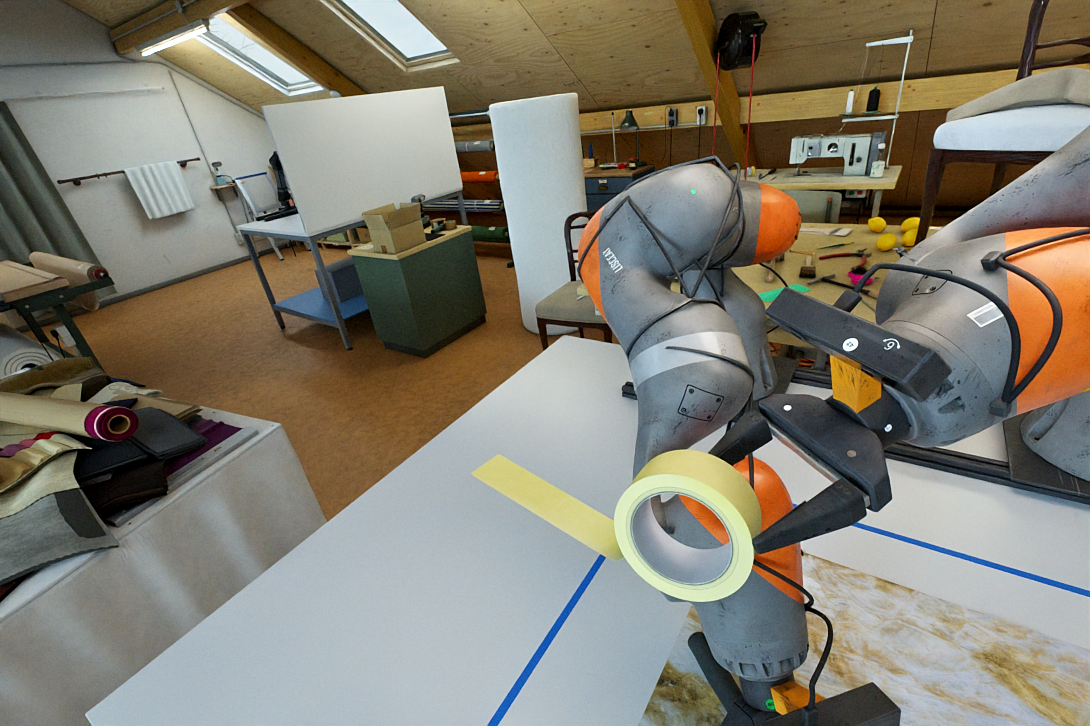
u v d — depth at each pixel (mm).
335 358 3721
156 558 1298
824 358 1885
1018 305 348
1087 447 794
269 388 3425
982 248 385
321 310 3998
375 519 971
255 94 6168
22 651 1086
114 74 5467
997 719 568
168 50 5568
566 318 2797
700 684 639
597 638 709
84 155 5390
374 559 885
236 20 4370
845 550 784
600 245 664
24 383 1948
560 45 3907
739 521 362
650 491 391
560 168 3093
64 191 5315
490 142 4739
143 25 4878
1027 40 1685
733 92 3780
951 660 627
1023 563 729
